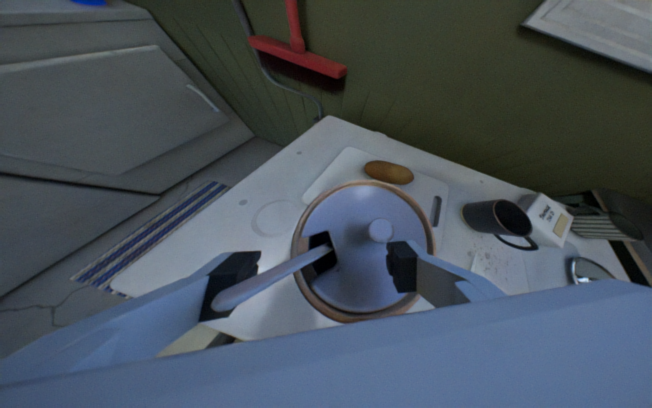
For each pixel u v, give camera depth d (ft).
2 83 1.183
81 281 2.053
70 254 2.181
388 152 1.396
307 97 1.964
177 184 3.004
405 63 1.199
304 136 1.286
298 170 1.086
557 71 0.941
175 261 0.683
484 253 1.027
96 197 2.017
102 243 2.314
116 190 2.206
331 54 1.341
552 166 1.603
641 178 1.379
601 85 0.930
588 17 0.713
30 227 1.701
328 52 1.334
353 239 0.300
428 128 1.725
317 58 1.309
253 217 0.852
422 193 1.151
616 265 1.211
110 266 2.186
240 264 0.184
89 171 1.843
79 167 1.749
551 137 1.327
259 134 3.872
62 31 1.299
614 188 1.581
